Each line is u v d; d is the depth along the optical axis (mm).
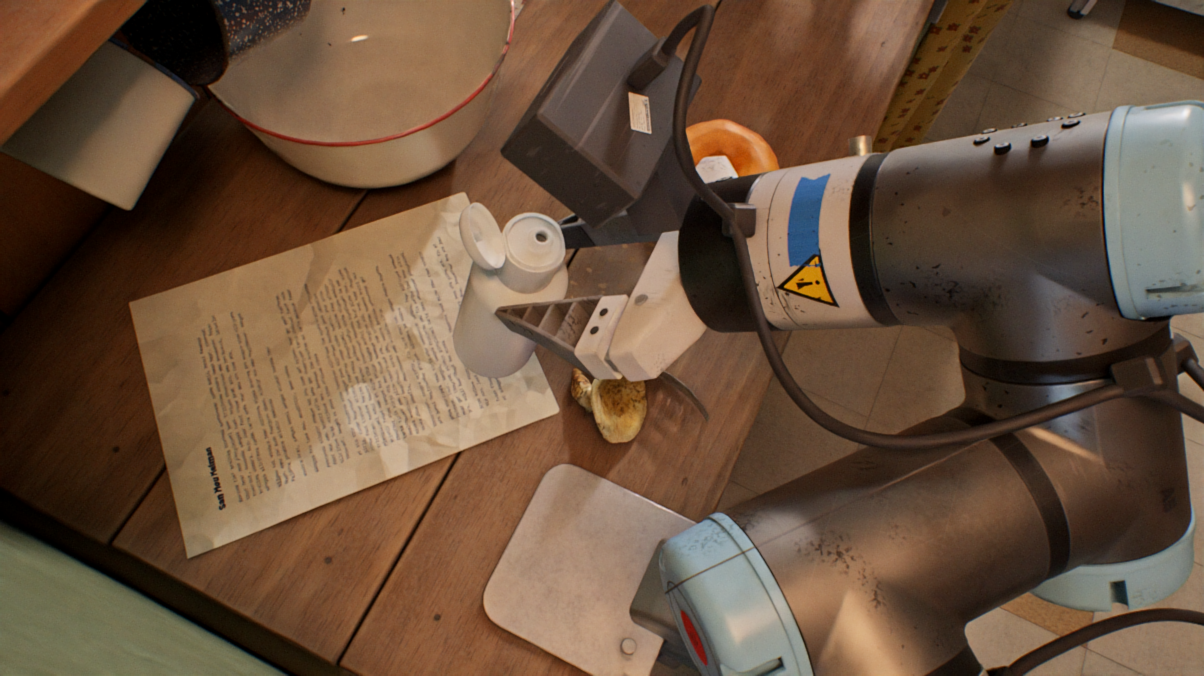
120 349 655
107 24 367
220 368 650
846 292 291
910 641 242
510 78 783
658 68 291
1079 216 238
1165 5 2076
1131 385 245
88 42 362
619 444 637
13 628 280
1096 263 240
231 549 595
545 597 585
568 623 578
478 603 585
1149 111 241
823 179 297
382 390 647
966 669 246
